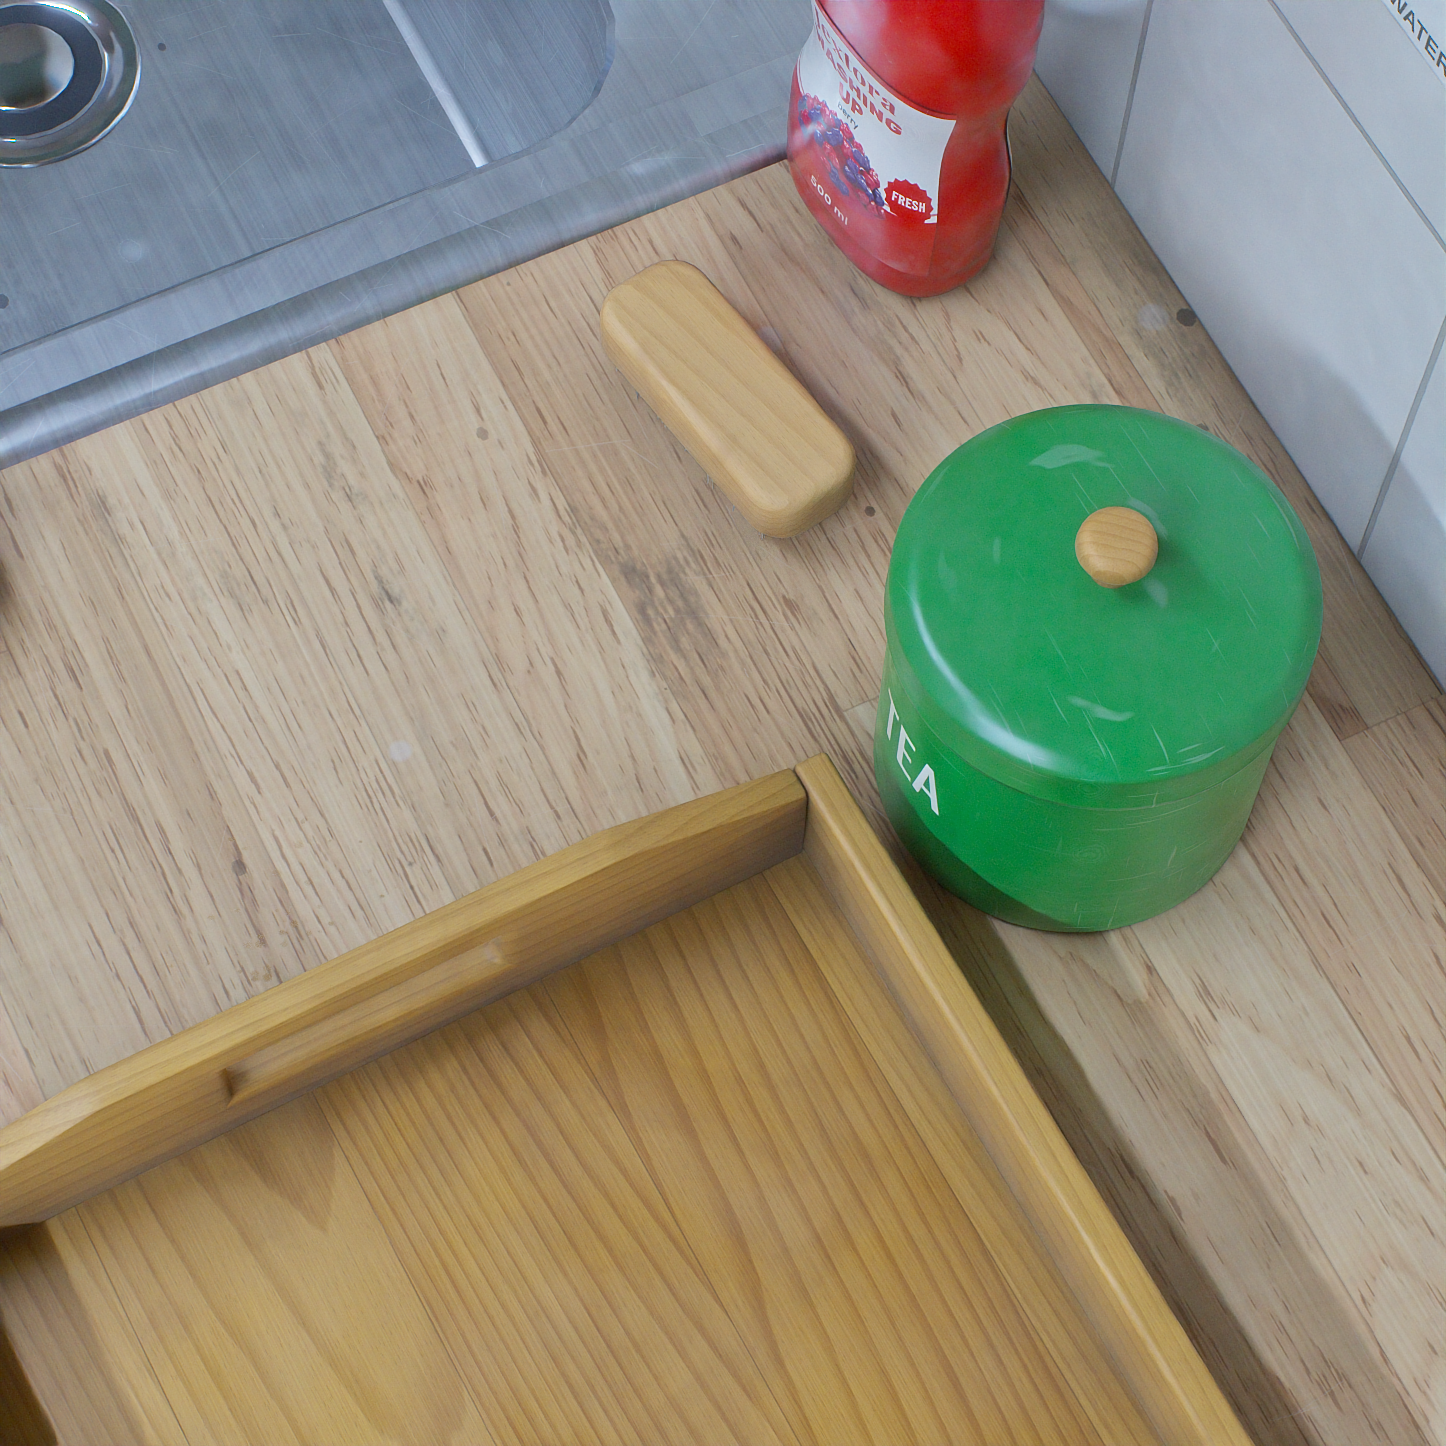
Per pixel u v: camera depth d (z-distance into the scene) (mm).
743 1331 927
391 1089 956
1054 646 907
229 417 1062
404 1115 952
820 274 1091
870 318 1084
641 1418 916
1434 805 1012
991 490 930
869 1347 926
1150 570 916
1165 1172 959
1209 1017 980
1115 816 921
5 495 1048
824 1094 958
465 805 1005
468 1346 923
